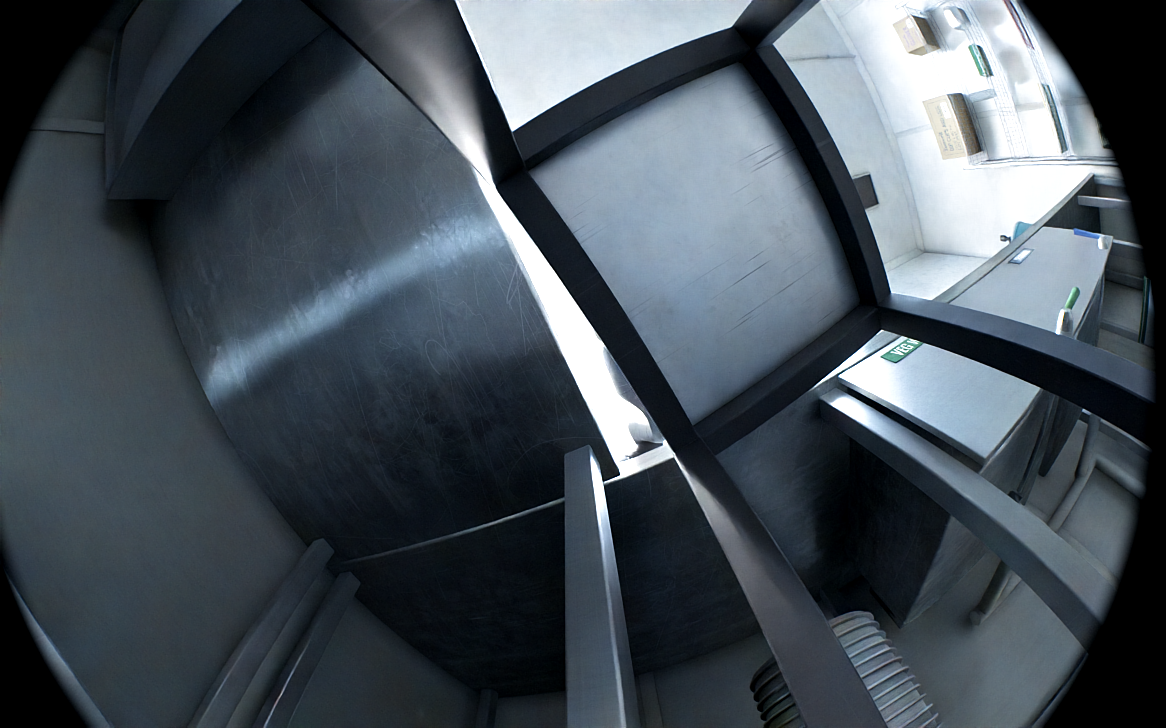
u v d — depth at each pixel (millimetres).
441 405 435
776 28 188
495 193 1973
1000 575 229
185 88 166
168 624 195
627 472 477
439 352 413
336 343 407
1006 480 239
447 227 366
